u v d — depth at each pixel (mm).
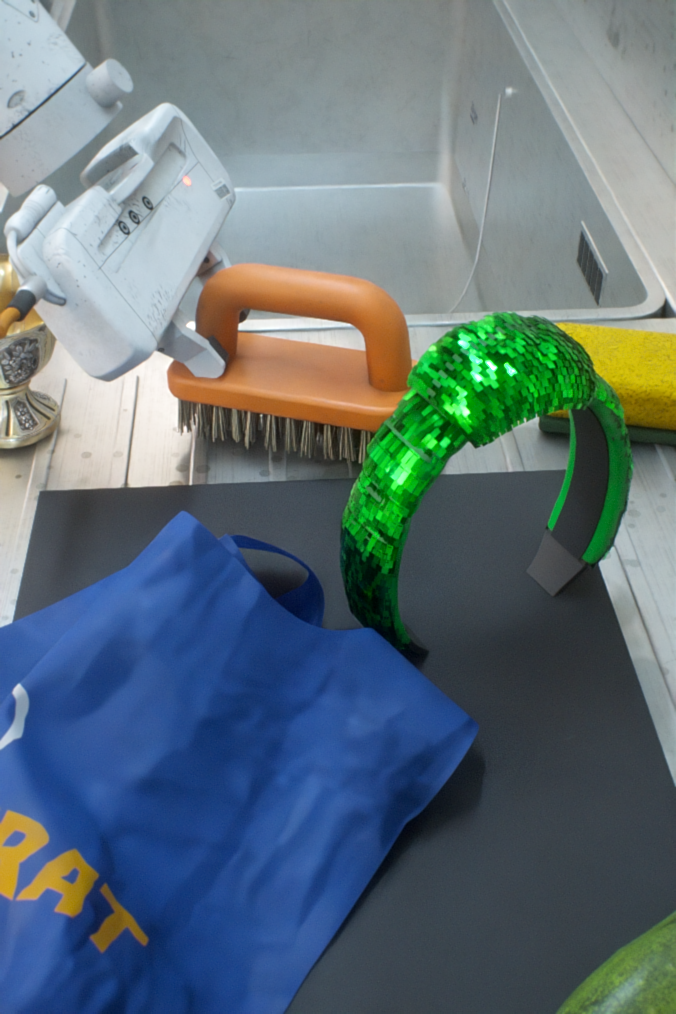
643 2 1021
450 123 1599
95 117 603
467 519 632
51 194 596
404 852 473
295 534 623
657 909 453
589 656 555
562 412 691
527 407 472
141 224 636
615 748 513
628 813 487
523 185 1211
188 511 637
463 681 543
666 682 551
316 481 657
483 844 476
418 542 618
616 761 508
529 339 475
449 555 610
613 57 1115
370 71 1556
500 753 511
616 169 990
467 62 1512
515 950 440
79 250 575
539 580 594
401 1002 425
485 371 468
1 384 660
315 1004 424
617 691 539
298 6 1501
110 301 580
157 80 1544
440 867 468
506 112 1286
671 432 687
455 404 468
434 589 590
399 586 592
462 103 1552
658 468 680
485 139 1403
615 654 556
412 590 590
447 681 543
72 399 734
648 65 1014
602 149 1022
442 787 497
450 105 1586
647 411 679
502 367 466
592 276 965
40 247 575
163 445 697
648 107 1019
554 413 693
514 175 1252
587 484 568
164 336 640
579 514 578
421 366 486
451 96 1578
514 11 1315
